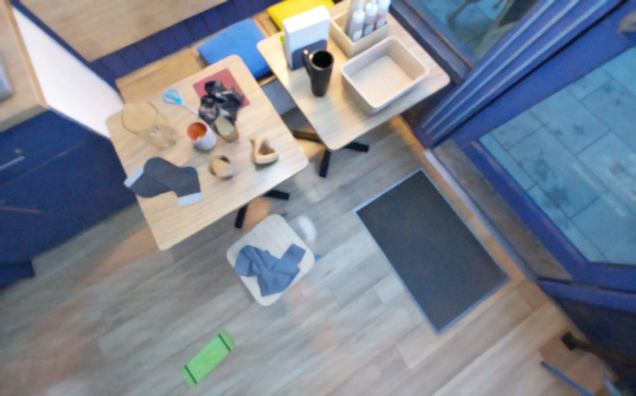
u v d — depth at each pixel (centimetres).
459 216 148.2
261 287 96.4
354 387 124.6
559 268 121.3
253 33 118.7
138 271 141.1
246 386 125.0
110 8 95.6
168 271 141.0
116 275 140.6
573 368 126.2
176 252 143.9
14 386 125.8
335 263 141.5
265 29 133.3
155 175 78.3
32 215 105.3
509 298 135.7
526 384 124.4
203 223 74.6
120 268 141.6
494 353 128.3
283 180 78.4
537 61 83.6
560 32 74.8
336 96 87.0
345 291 137.3
